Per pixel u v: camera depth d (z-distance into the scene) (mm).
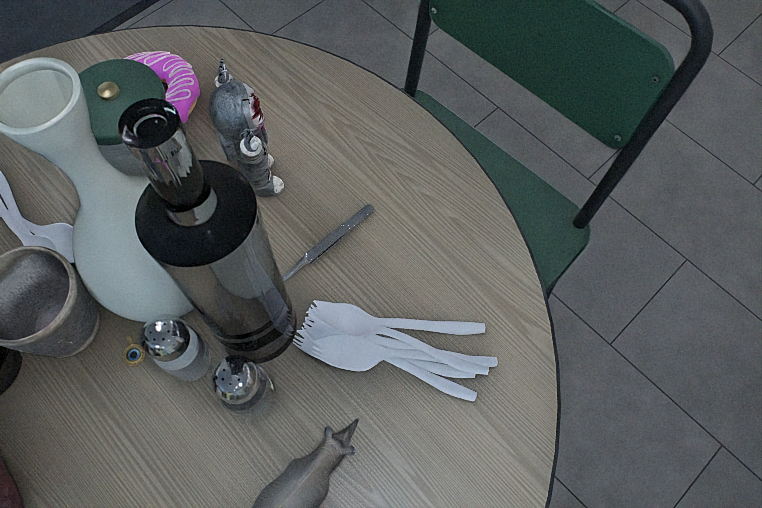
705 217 1486
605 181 852
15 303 532
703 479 1231
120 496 506
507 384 552
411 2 1767
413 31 1720
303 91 686
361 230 615
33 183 631
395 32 1717
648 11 1772
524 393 549
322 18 1735
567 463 1241
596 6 710
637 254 1441
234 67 699
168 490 509
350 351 536
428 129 667
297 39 1700
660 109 726
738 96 1647
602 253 1440
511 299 587
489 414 541
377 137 662
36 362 552
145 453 521
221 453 523
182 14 1734
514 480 518
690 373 1323
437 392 548
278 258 600
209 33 720
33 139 341
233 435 529
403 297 586
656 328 1365
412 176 642
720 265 1433
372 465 521
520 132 1581
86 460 518
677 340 1354
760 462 1246
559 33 775
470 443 530
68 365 552
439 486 515
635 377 1317
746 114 1621
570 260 921
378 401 544
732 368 1329
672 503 1211
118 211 440
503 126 1588
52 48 708
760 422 1280
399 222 619
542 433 535
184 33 720
